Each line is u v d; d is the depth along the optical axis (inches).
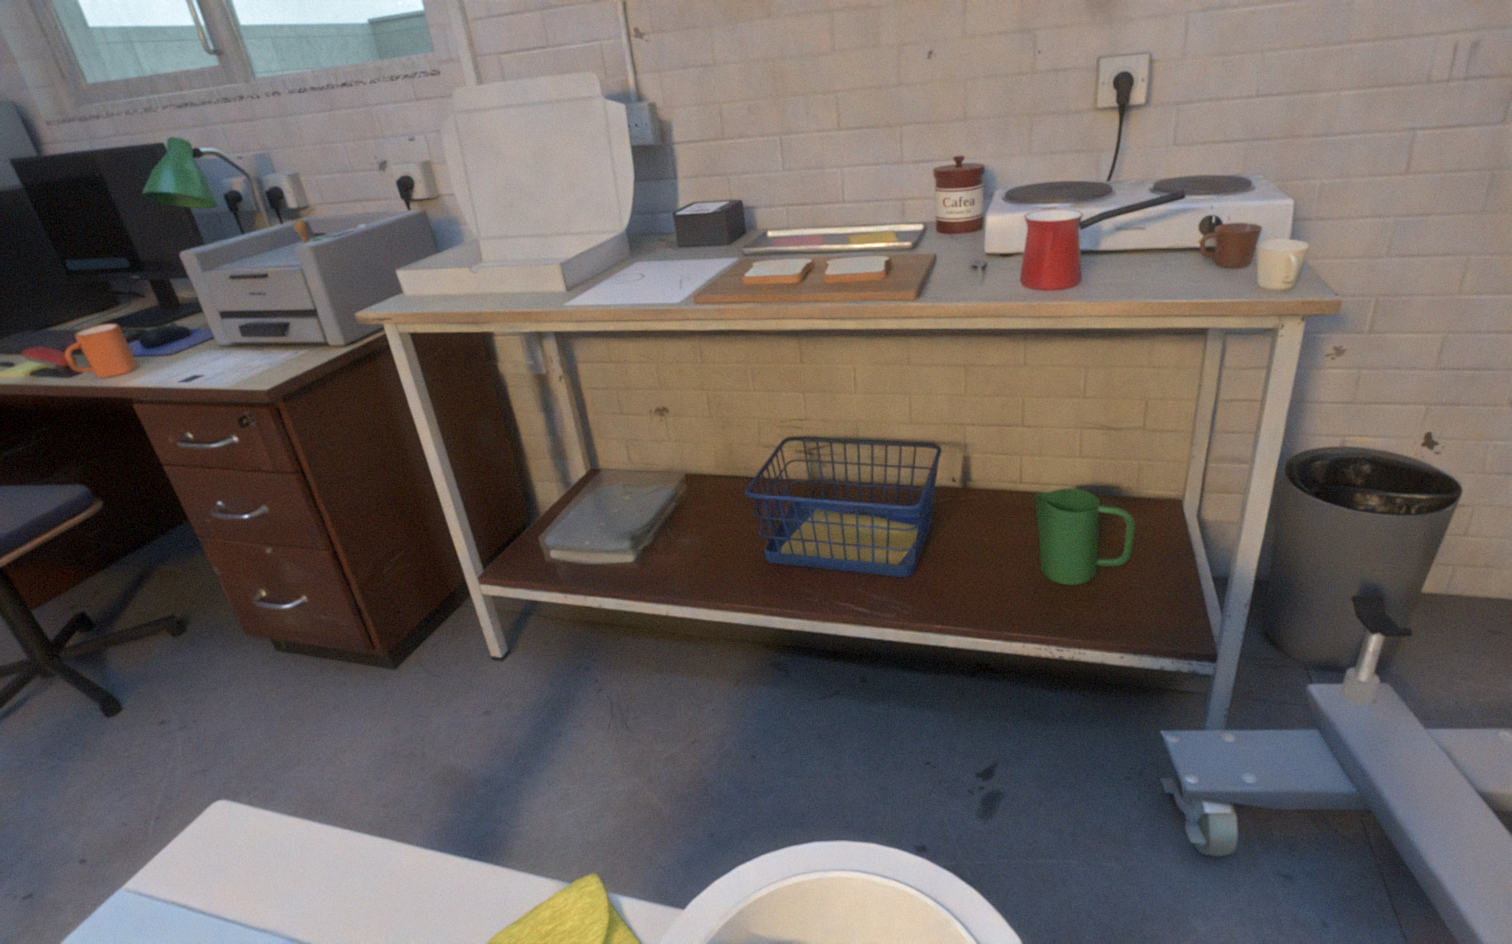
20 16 91.67
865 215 71.40
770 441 84.86
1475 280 60.17
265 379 63.81
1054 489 77.87
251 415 64.28
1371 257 61.47
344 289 68.60
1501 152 56.33
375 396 72.66
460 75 76.56
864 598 64.23
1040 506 62.61
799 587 66.46
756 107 69.94
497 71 75.31
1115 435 73.70
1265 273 43.76
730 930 11.34
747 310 51.84
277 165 87.42
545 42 72.75
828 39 65.82
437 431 67.30
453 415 82.47
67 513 74.66
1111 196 55.44
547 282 60.13
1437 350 62.97
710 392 84.31
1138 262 51.31
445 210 83.77
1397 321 62.89
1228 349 67.50
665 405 86.68
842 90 67.27
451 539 83.07
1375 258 61.43
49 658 79.11
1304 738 51.93
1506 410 63.43
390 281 73.38
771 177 72.32
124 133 91.65
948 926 10.95
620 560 72.06
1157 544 66.38
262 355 70.08
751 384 82.45
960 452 79.04
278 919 21.13
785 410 82.66
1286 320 43.91
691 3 67.64
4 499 76.56
